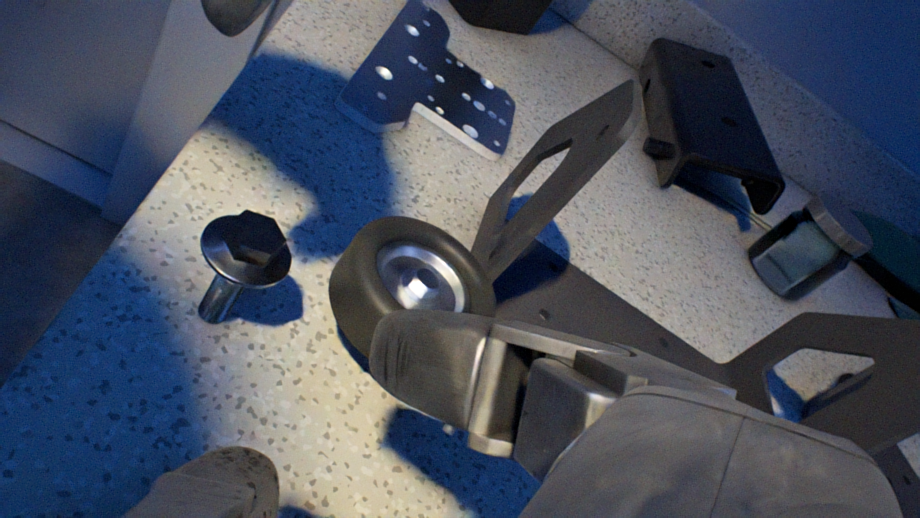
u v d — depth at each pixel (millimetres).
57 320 208
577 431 109
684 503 57
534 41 581
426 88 411
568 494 60
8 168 858
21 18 784
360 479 230
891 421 285
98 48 800
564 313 349
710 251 513
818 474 66
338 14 420
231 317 241
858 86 702
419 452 250
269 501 115
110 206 873
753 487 61
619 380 110
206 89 751
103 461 190
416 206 343
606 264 414
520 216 280
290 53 364
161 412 207
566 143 290
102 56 806
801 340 359
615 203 473
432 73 427
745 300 493
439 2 519
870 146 723
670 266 460
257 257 208
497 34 544
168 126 786
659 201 518
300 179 307
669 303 427
